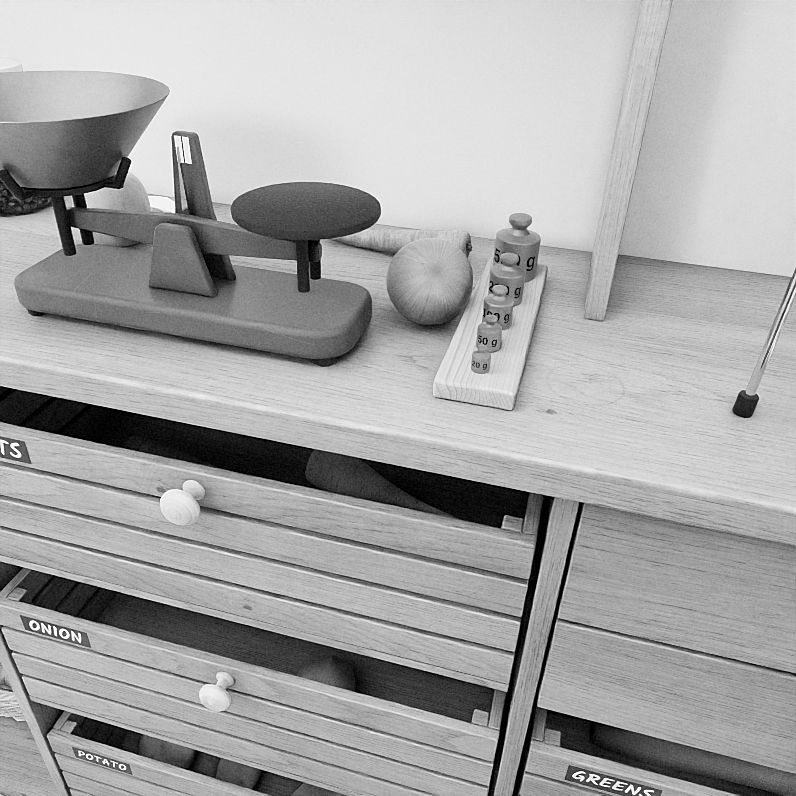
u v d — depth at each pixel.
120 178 0.566
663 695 0.591
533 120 0.719
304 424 0.510
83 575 0.725
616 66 0.674
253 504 0.599
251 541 0.625
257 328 0.551
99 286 0.592
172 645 0.762
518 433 0.497
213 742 0.835
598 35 0.664
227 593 0.674
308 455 0.896
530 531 0.553
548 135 0.722
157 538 0.658
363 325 0.583
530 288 0.655
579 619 0.570
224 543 0.636
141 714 0.845
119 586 0.715
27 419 0.799
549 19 0.668
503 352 0.557
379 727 0.727
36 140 0.493
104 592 0.999
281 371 0.553
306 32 0.731
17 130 0.481
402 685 0.926
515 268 0.613
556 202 0.756
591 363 0.579
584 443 0.490
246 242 0.565
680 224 0.743
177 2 0.749
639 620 0.553
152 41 0.778
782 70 0.649
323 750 0.779
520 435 0.495
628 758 0.856
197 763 1.096
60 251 0.648
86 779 0.988
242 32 0.748
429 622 0.620
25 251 0.725
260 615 0.679
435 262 0.585
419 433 0.493
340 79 0.747
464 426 0.502
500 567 0.562
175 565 0.672
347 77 0.744
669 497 0.461
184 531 0.642
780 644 0.528
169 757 1.059
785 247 0.728
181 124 0.821
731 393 0.549
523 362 0.549
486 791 0.737
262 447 0.906
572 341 0.608
